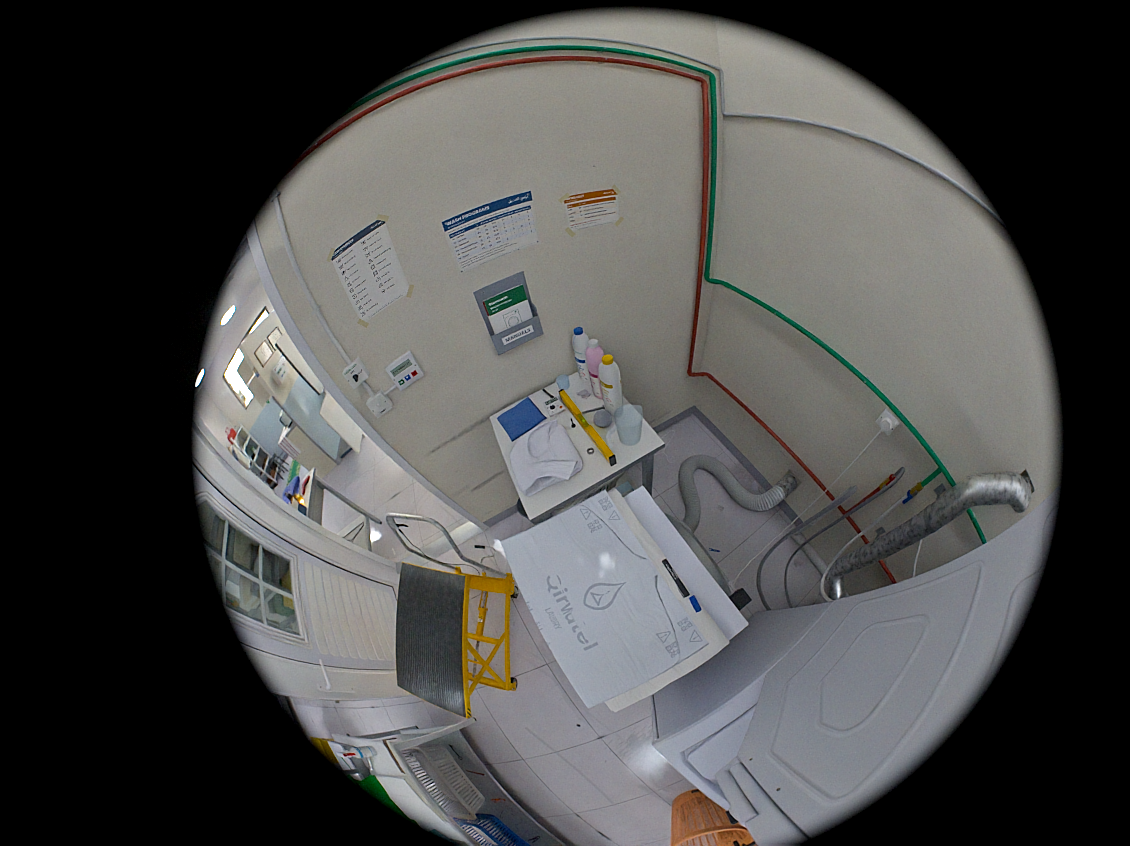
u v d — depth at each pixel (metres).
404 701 0.860
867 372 0.783
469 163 0.391
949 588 0.192
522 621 1.388
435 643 0.776
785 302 0.988
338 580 0.785
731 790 0.152
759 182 0.675
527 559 0.776
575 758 0.821
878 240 0.447
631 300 1.143
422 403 0.896
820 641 0.506
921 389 0.570
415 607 0.862
